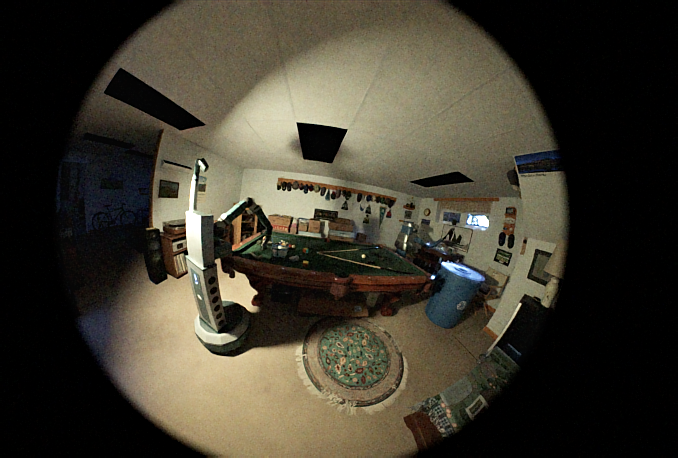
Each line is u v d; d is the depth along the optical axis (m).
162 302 0.843
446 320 0.958
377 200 3.515
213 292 0.694
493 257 1.131
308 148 1.829
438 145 0.908
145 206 2.712
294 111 0.990
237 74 0.527
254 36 0.271
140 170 2.251
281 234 2.283
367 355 0.838
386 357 0.783
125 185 1.797
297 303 1.457
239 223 3.006
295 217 3.720
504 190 0.833
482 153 0.619
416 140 0.995
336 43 0.325
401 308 1.516
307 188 3.504
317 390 0.521
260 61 0.450
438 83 0.337
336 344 0.986
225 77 0.530
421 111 0.620
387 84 0.516
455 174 1.290
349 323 1.282
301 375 0.644
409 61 0.302
